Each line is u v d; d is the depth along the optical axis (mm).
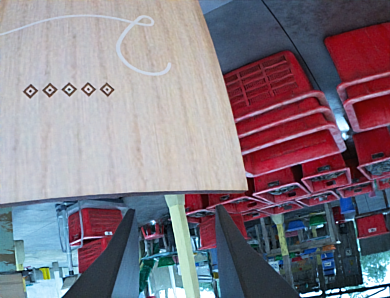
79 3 110
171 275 11654
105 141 113
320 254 6776
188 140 125
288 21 992
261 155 1715
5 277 349
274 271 92
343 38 995
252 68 1336
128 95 117
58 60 106
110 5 115
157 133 120
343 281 8918
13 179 100
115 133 114
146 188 118
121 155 115
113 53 115
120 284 102
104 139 112
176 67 126
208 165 128
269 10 938
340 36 1003
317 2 826
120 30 117
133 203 3881
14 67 100
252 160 1746
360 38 934
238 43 1185
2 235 353
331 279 9093
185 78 127
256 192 2901
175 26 127
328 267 6541
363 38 923
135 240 128
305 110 1161
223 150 131
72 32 108
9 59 99
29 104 102
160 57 123
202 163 127
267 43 1174
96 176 111
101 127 112
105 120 113
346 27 951
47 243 5463
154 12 124
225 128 133
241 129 1402
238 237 107
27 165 102
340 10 840
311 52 1212
